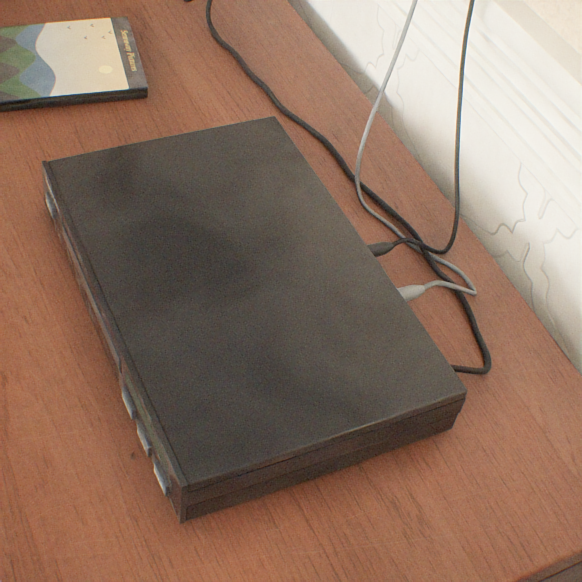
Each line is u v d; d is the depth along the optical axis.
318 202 0.758
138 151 0.774
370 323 0.676
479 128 0.838
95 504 0.603
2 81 0.879
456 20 0.821
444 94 0.877
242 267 0.698
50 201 0.743
